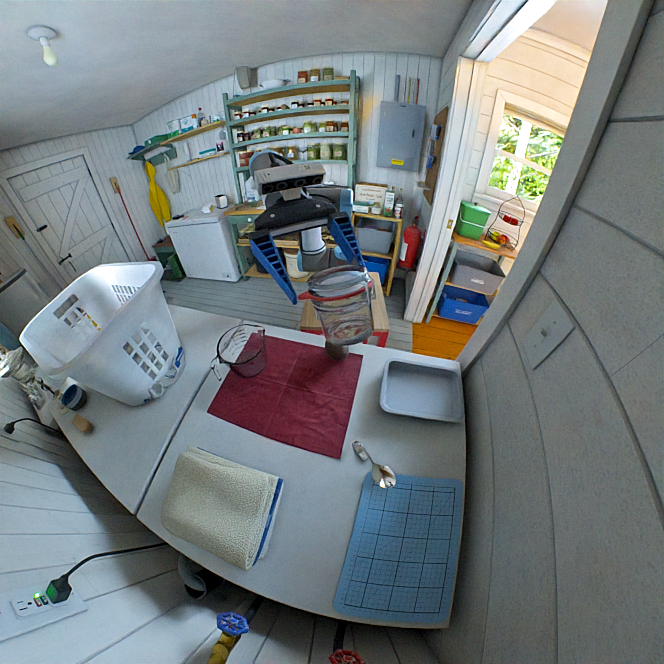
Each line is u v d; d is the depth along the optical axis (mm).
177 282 2483
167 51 482
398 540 276
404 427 443
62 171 891
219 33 484
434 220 1263
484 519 261
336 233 278
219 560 232
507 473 263
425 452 400
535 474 200
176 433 404
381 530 292
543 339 261
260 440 418
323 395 499
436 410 463
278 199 255
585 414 152
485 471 328
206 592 191
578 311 193
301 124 1427
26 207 693
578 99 105
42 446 277
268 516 274
